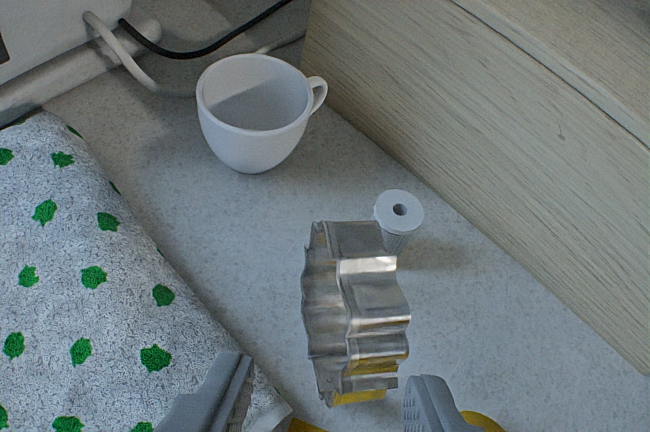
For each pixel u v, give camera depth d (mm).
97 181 267
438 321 294
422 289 302
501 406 273
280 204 317
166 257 287
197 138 332
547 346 296
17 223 242
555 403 278
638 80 230
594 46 238
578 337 303
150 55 365
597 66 229
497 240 323
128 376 217
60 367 214
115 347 220
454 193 327
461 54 264
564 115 242
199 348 236
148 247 260
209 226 301
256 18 396
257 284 287
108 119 329
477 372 281
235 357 155
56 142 269
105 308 225
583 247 278
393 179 341
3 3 247
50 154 263
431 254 316
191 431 109
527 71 243
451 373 279
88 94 337
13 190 249
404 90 307
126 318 226
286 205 317
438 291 304
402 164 345
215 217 305
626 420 279
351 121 356
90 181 263
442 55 273
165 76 356
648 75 235
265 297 284
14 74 287
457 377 278
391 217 273
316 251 270
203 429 111
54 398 208
